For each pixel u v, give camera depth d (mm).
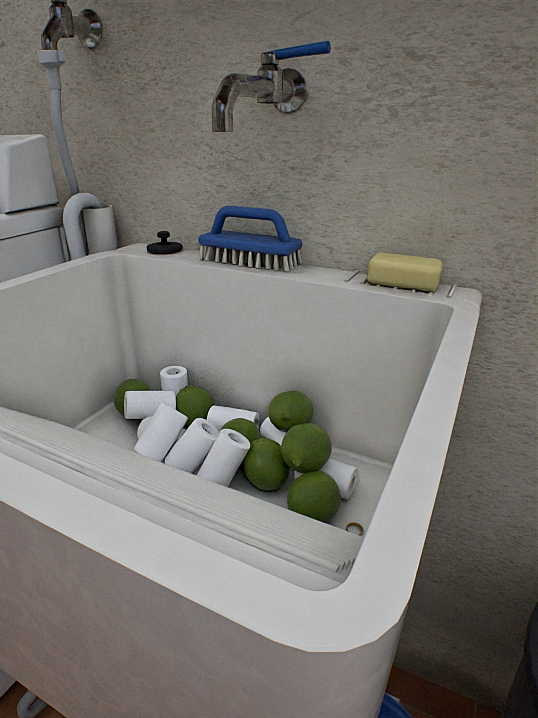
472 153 537
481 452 690
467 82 509
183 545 224
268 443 607
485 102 510
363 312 589
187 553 220
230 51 614
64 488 259
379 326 587
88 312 718
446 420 322
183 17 623
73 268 673
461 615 841
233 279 658
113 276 748
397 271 571
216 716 240
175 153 718
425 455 287
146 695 274
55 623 294
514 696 547
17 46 770
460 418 683
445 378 376
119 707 309
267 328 666
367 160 594
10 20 754
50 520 237
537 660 484
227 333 704
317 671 185
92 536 228
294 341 655
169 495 316
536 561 722
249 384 726
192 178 723
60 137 691
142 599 220
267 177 666
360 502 603
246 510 372
